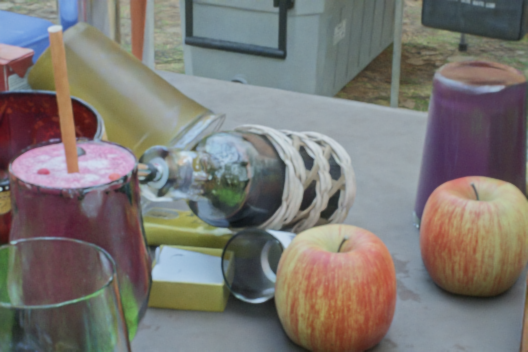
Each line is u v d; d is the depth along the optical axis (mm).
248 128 910
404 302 890
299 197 888
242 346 836
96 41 955
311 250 809
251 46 3412
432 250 889
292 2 3333
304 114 1202
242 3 3405
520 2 3106
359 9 3713
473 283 882
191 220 951
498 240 872
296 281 806
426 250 896
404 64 3940
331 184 922
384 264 814
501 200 883
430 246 890
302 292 804
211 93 1247
